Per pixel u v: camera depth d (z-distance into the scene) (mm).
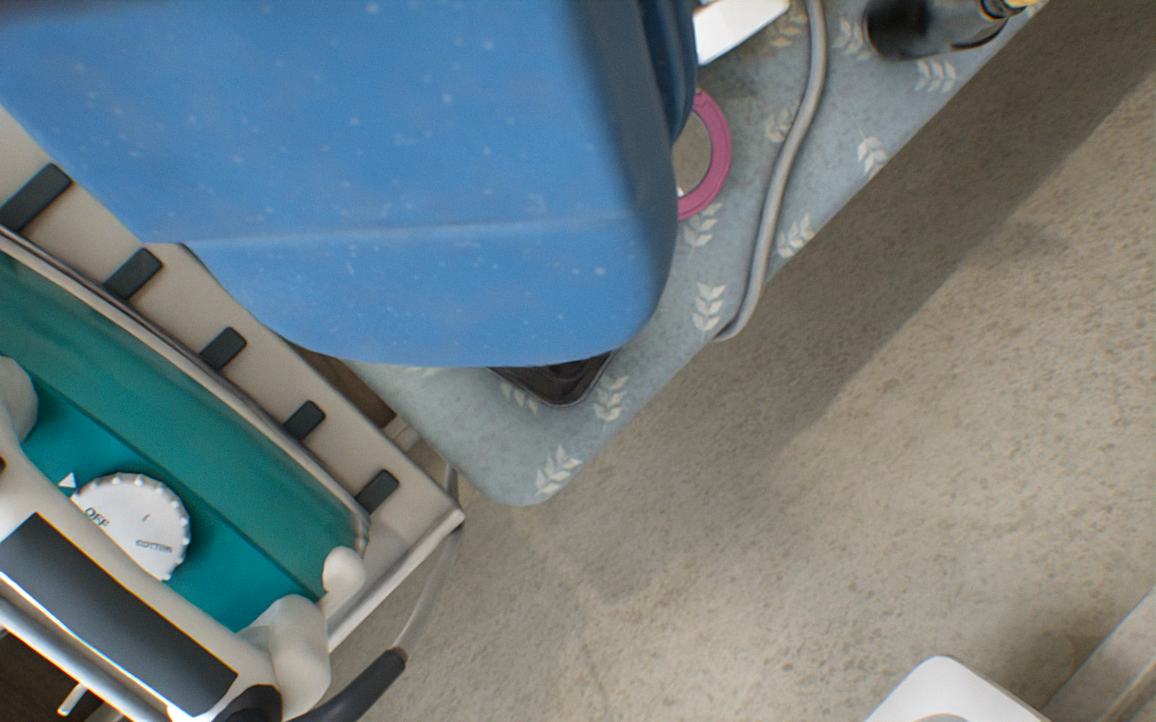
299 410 485
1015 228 656
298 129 61
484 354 84
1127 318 516
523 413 499
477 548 888
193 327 468
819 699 470
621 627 632
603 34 54
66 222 446
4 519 311
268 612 412
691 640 572
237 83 58
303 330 85
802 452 636
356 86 57
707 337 521
